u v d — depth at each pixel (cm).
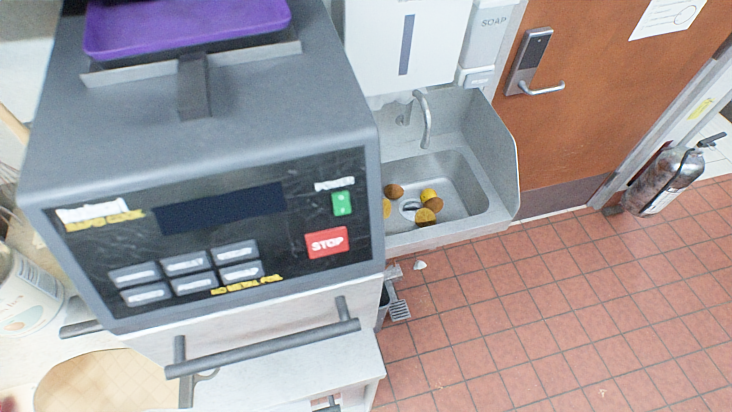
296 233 52.4
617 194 211.2
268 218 50.1
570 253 206.0
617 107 155.2
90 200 43.2
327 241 53.9
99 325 90.0
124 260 48.4
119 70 50.4
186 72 46.6
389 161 124.4
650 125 172.3
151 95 50.3
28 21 76.5
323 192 49.9
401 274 192.6
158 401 82.7
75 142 45.7
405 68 93.5
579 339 181.2
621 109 157.0
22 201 41.8
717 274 199.3
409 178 132.9
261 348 58.6
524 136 154.9
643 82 146.8
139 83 51.6
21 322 86.6
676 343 180.1
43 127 47.1
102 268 48.3
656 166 180.0
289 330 70.7
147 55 50.7
